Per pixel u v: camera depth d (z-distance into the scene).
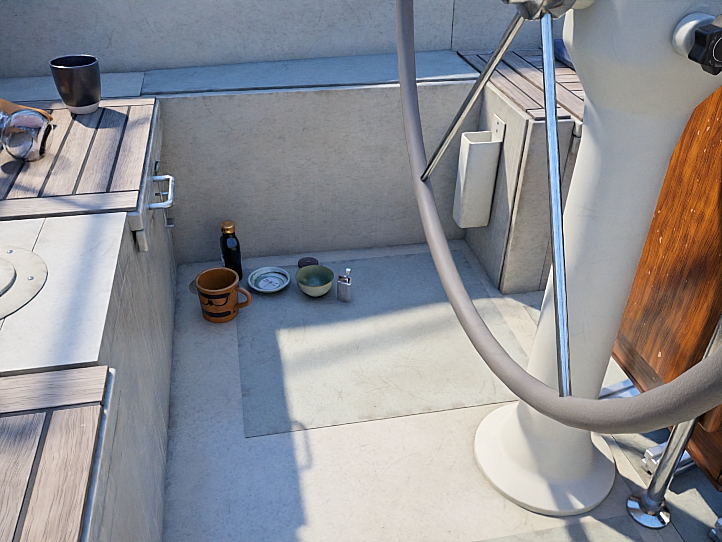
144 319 0.974
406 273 1.533
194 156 1.409
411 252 1.614
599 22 0.647
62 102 1.266
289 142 1.434
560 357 0.625
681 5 0.598
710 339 0.814
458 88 1.443
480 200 1.444
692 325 0.878
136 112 1.228
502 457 1.047
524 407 1.004
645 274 0.969
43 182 0.977
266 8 1.478
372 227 1.600
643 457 1.086
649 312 0.969
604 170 0.752
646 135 0.709
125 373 0.788
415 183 1.030
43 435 0.568
